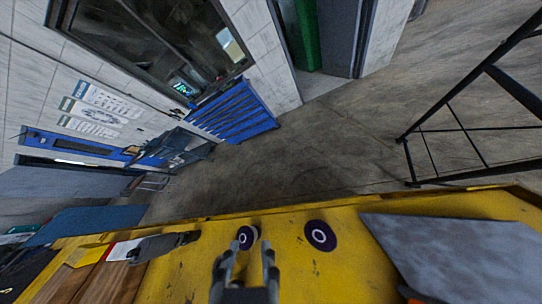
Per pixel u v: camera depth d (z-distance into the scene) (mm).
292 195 1025
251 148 1812
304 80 2439
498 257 80
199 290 179
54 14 817
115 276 241
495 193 108
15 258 1346
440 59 1153
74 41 944
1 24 815
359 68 1458
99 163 2677
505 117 689
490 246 83
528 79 744
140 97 1413
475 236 88
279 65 1293
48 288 282
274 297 84
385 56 1356
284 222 180
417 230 102
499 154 616
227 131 1566
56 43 929
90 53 1011
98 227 1731
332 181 936
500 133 660
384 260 114
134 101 1448
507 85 298
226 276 104
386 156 862
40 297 273
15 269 629
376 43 1224
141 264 254
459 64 1027
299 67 2840
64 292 260
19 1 746
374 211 139
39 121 1524
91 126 1703
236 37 1055
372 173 838
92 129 1755
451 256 88
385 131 978
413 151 802
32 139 1773
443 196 121
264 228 189
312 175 1050
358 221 140
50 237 1428
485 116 735
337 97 1564
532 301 68
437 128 817
